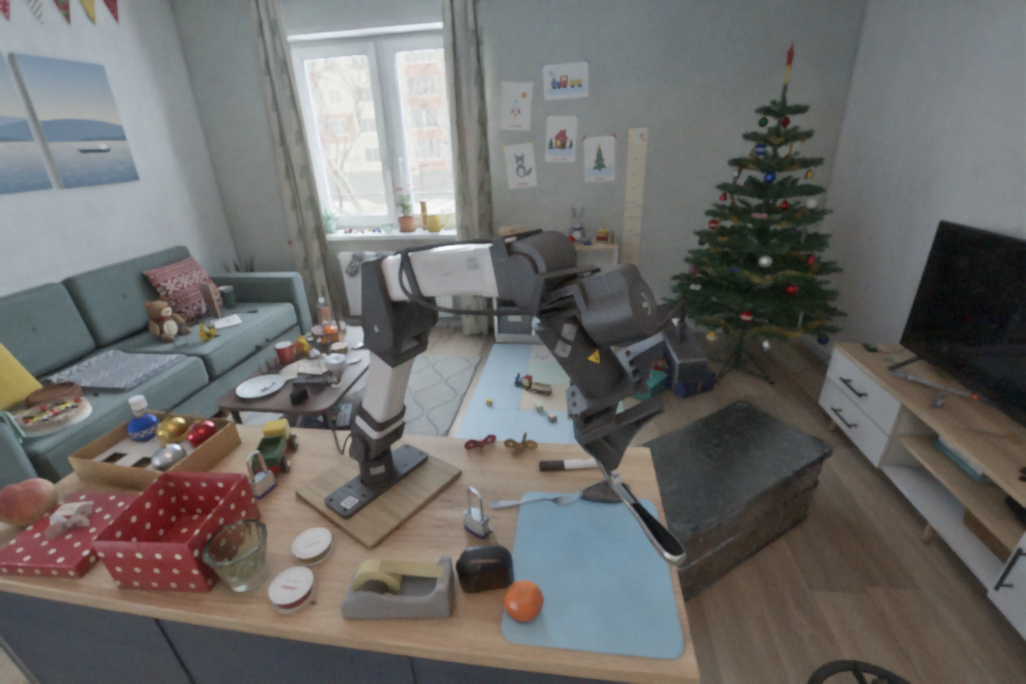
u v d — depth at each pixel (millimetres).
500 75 3004
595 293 425
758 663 1300
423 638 578
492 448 939
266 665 652
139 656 701
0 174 2140
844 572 1560
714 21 2719
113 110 2694
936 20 2050
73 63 2449
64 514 755
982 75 1807
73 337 2328
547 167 3204
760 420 1837
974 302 1606
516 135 3144
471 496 813
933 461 1624
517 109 3074
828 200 3000
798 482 1625
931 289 1815
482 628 588
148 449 926
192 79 3275
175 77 3153
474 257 480
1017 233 1660
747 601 1482
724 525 1436
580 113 3033
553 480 844
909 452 1801
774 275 2389
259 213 3641
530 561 679
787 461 1600
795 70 2762
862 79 2627
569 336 453
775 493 1554
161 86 3046
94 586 656
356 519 757
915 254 2200
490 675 581
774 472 1551
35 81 2268
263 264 3827
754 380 2822
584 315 430
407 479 845
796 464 1583
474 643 570
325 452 945
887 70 2404
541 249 433
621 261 3399
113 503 780
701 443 1716
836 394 2165
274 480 848
